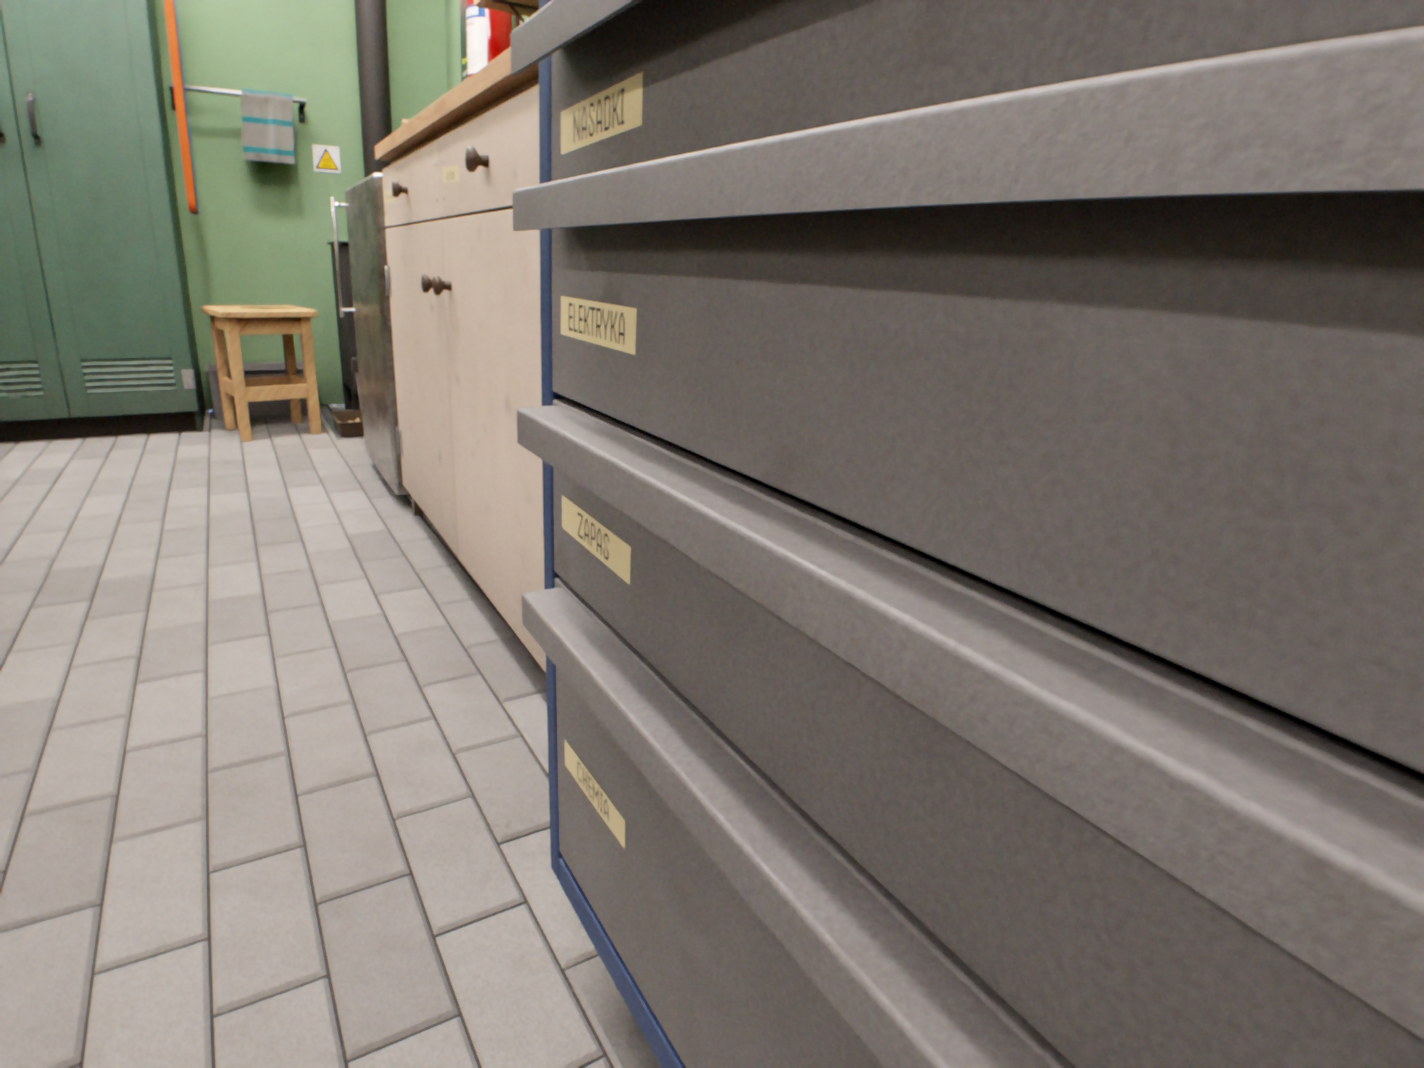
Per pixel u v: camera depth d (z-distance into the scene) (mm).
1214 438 165
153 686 1145
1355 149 113
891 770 270
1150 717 169
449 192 1236
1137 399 178
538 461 1009
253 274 3110
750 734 351
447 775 994
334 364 3380
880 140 198
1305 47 117
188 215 2929
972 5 202
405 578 1602
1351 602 146
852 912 279
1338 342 142
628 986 541
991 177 171
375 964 715
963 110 175
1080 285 187
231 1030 637
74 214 2384
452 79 3186
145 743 1011
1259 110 124
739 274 312
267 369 3030
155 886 780
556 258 482
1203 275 162
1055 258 192
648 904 486
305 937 737
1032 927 224
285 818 895
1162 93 137
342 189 3184
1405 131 107
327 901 789
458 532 1477
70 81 2274
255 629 1344
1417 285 130
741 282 312
